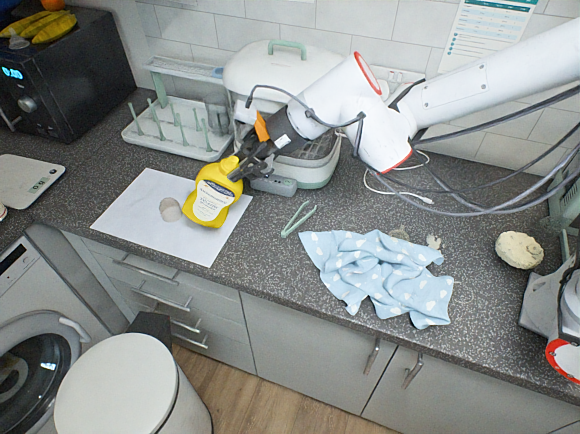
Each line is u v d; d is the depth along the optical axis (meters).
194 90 1.267
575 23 0.457
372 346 0.889
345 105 0.585
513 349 0.716
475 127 0.544
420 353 0.804
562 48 0.463
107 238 0.897
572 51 0.456
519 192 0.997
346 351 0.963
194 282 0.993
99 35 1.113
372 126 0.591
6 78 0.987
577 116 0.900
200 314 1.153
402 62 0.955
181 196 0.988
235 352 1.303
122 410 0.925
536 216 0.941
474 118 0.993
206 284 0.974
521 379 0.684
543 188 1.007
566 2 0.754
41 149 1.120
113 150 1.116
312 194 0.993
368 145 0.606
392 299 0.752
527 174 1.044
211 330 1.225
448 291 0.767
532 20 0.796
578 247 0.582
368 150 0.611
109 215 0.944
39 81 0.977
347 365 1.028
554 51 0.470
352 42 0.964
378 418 1.264
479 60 0.554
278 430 1.427
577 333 0.524
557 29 0.474
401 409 1.124
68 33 1.029
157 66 1.148
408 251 0.807
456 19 0.843
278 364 1.231
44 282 1.123
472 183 1.020
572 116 0.903
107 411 0.923
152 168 1.063
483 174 1.044
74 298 1.258
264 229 0.914
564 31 0.464
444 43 0.888
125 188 1.009
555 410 0.798
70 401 0.941
